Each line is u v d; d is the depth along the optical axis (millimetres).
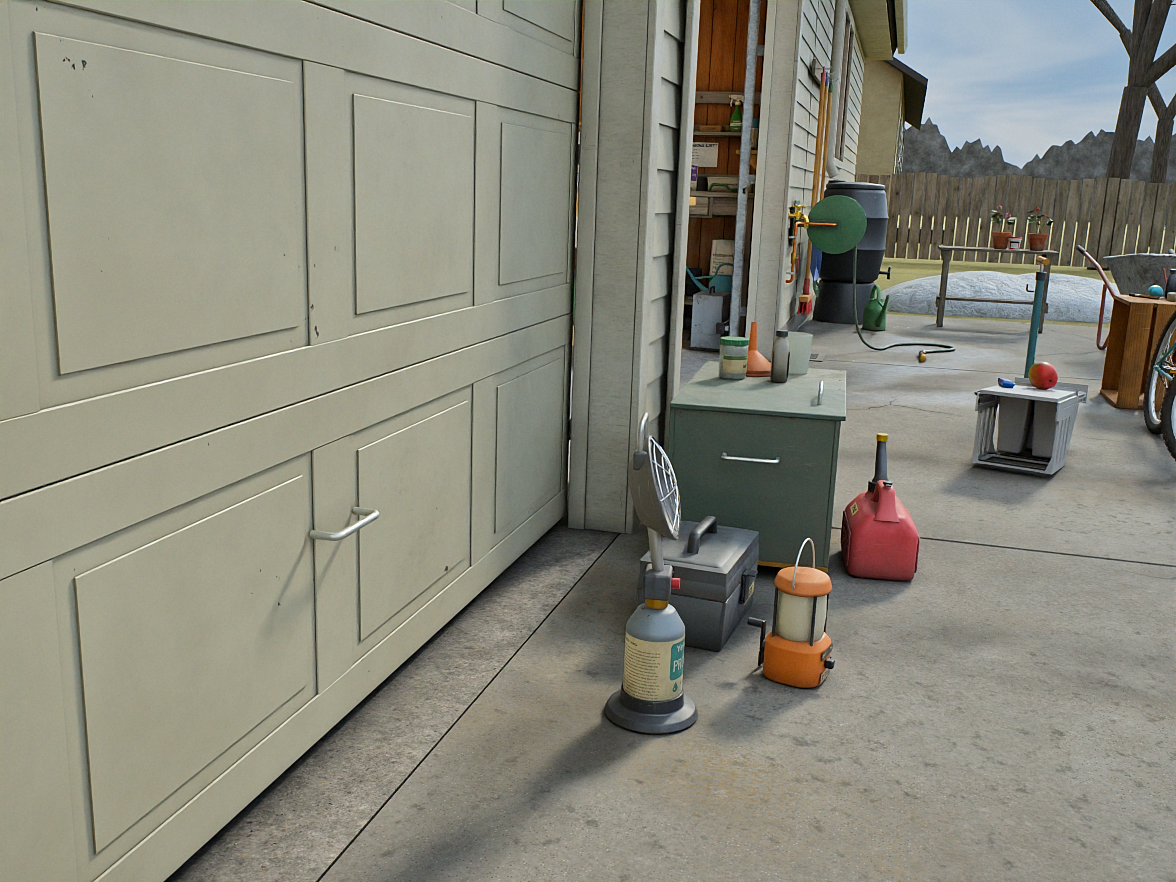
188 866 1404
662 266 3069
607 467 2812
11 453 1032
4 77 983
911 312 8723
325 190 1543
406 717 1816
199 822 1390
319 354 1569
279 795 1573
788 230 6302
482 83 2059
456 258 2021
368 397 1730
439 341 1979
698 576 2095
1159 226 14999
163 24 1181
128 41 1137
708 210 6469
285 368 1485
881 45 11822
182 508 1301
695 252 7085
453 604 2169
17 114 1006
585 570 2548
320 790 1589
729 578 2105
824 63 7518
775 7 5527
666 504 1842
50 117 1041
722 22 6745
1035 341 4780
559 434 2767
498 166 2190
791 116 5624
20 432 1041
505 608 2301
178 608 1307
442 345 1994
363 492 1746
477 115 2051
